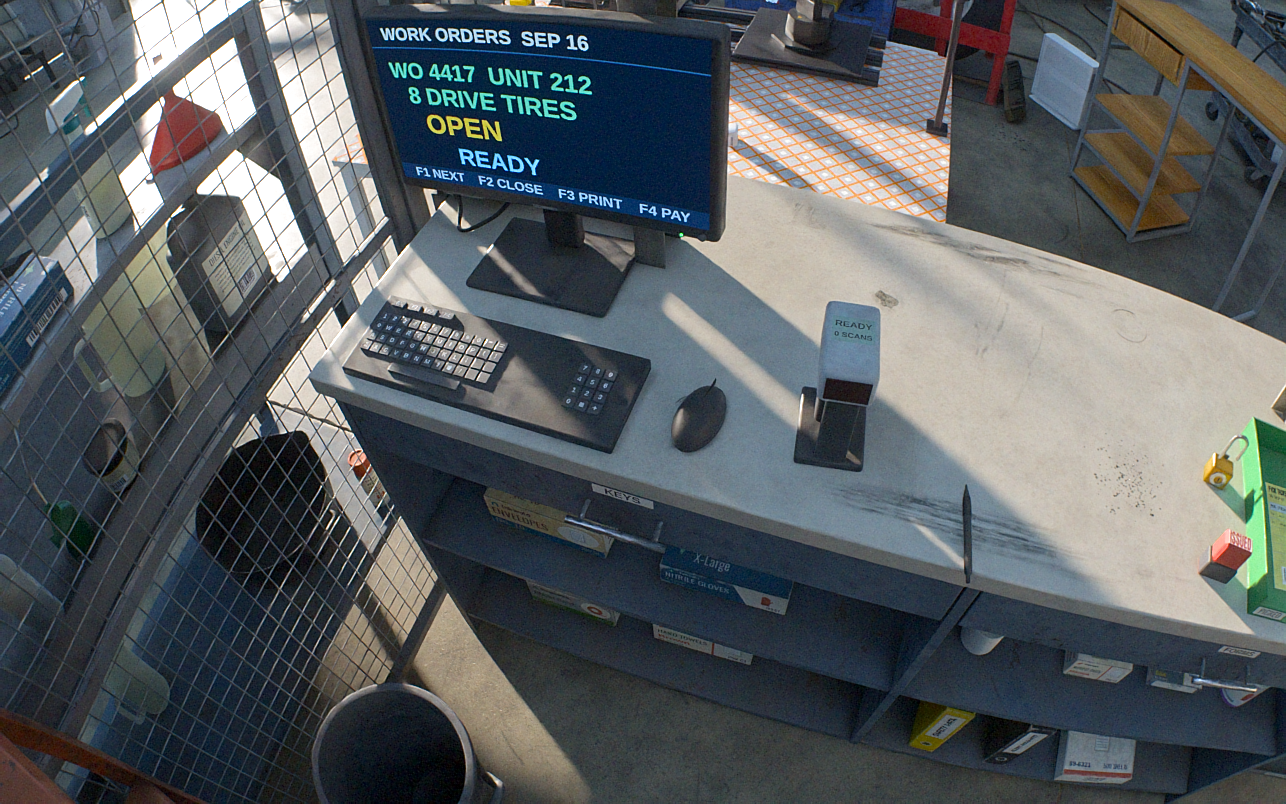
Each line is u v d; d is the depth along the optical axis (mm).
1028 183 3026
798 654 1335
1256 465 873
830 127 1904
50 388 1255
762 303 1144
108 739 1403
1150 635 873
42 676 787
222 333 1318
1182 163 3246
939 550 885
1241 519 872
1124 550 865
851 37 2160
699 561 1387
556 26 865
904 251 1214
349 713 1329
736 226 1256
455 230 1274
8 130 4493
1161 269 2700
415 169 1137
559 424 997
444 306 1160
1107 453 958
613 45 863
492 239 1255
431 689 1790
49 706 800
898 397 1029
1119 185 2952
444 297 1172
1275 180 1832
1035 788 1560
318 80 3839
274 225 2982
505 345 1075
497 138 1037
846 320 862
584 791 1635
